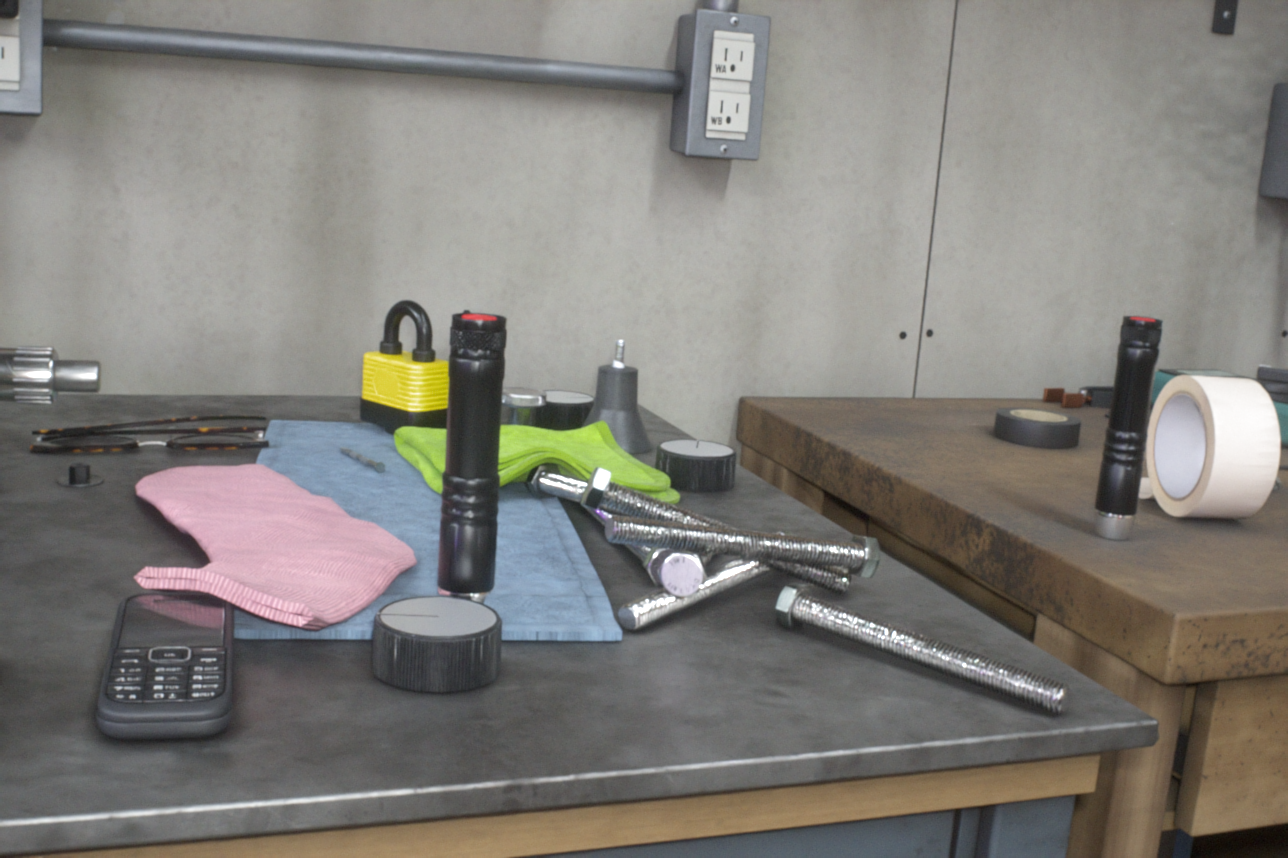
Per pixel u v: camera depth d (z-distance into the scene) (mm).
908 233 1222
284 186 1039
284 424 946
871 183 1200
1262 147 1330
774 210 1175
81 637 562
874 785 545
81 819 424
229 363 1054
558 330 1135
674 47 1116
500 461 797
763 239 1177
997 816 583
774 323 1198
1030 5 1214
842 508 1210
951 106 1209
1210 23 1280
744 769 500
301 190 1044
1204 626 704
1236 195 1332
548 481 794
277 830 446
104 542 683
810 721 537
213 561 643
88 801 432
